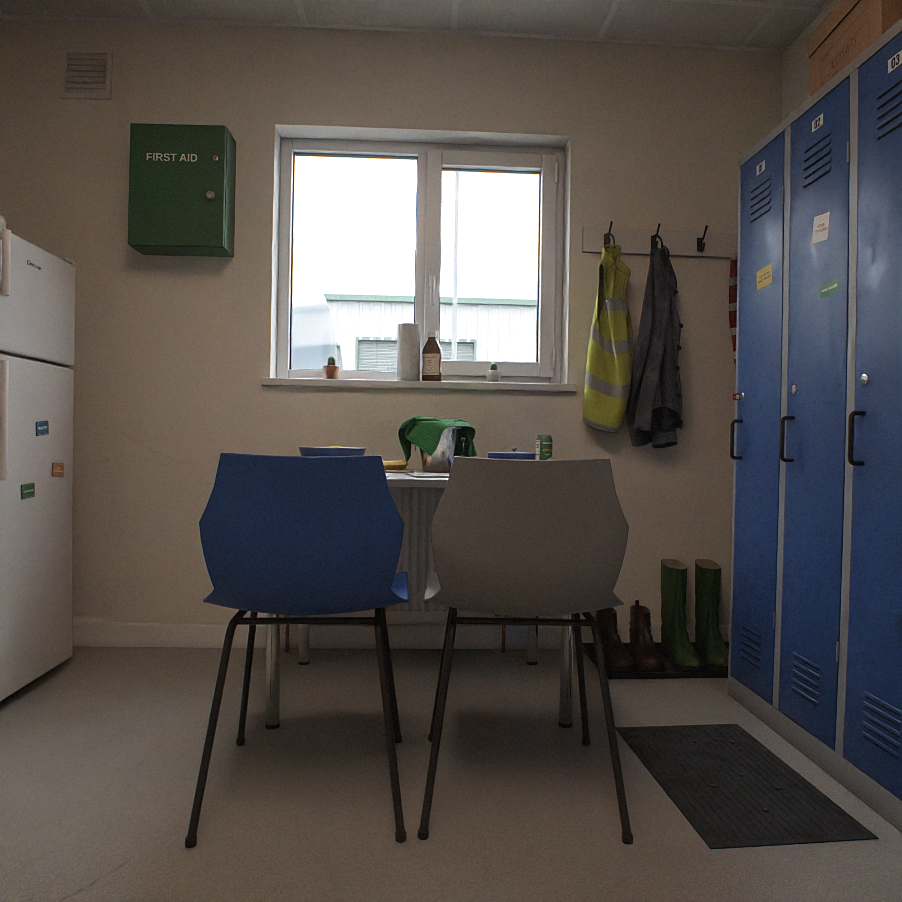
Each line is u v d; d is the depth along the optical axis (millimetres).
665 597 2623
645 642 2533
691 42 2708
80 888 1198
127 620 2649
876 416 1527
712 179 2746
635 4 2479
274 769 1672
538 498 1383
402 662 2522
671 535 2759
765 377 2026
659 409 2657
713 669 2447
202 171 2489
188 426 2650
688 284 2747
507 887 1235
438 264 2785
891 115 1474
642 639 2547
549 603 1437
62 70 2589
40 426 2139
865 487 1562
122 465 2639
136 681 2259
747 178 2146
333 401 2679
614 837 1400
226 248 2538
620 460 2743
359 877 1256
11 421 1987
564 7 2508
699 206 2745
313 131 2709
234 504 1364
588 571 1418
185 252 2586
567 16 2562
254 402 2662
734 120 2747
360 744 1824
